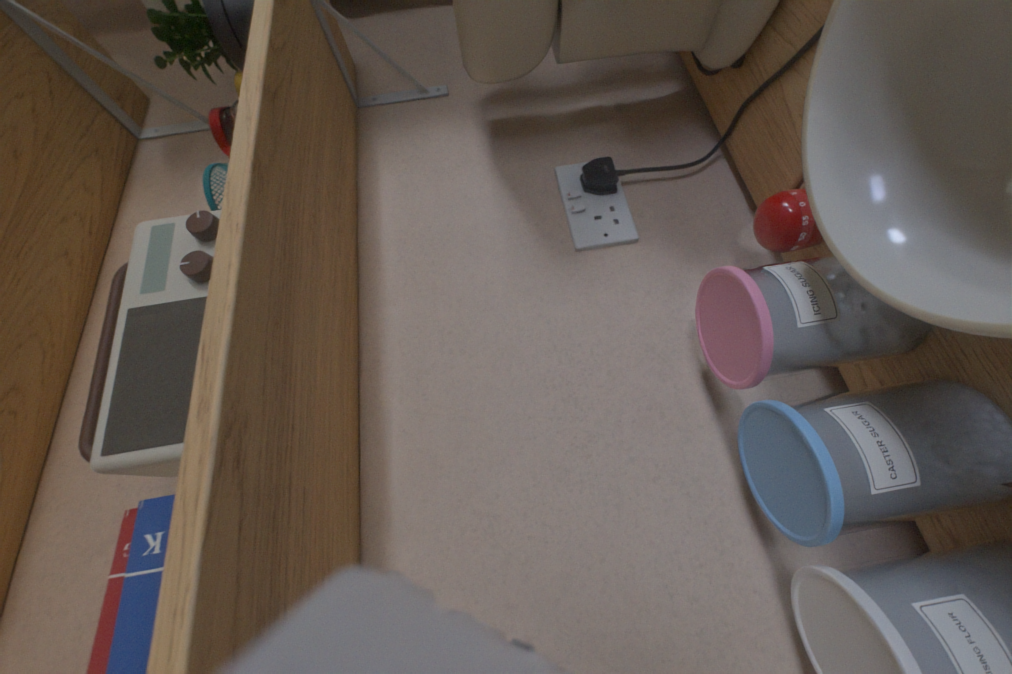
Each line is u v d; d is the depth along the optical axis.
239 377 0.277
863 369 0.423
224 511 0.244
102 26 0.799
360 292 0.540
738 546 0.408
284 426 0.320
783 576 0.397
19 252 0.473
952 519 0.358
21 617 0.406
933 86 0.273
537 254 0.553
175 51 0.561
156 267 0.382
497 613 0.393
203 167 0.639
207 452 0.243
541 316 0.516
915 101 0.278
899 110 0.281
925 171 0.282
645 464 0.442
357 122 0.667
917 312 0.240
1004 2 0.241
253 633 0.251
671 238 0.556
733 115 0.564
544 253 0.554
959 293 0.234
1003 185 0.260
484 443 0.457
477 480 0.441
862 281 0.273
